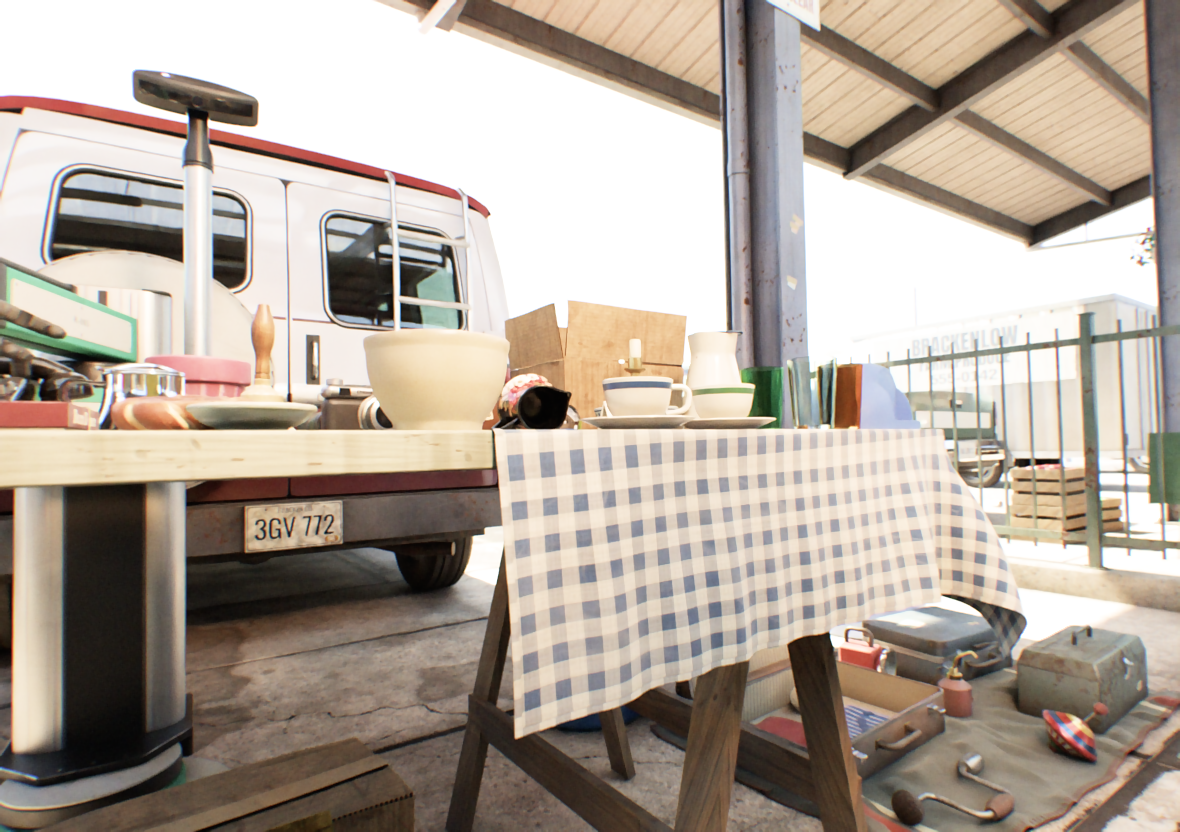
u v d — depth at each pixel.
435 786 1.440
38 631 1.293
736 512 0.724
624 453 0.638
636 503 0.641
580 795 0.973
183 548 1.459
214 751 1.628
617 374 1.291
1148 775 1.431
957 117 7.298
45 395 0.864
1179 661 2.149
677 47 5.921
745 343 2.402
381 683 2.081
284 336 2.345
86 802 1.147
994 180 9.187
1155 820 1.264
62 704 1.305
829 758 0.948
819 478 0.817
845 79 6.666
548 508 0.584
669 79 6.245
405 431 0.520
